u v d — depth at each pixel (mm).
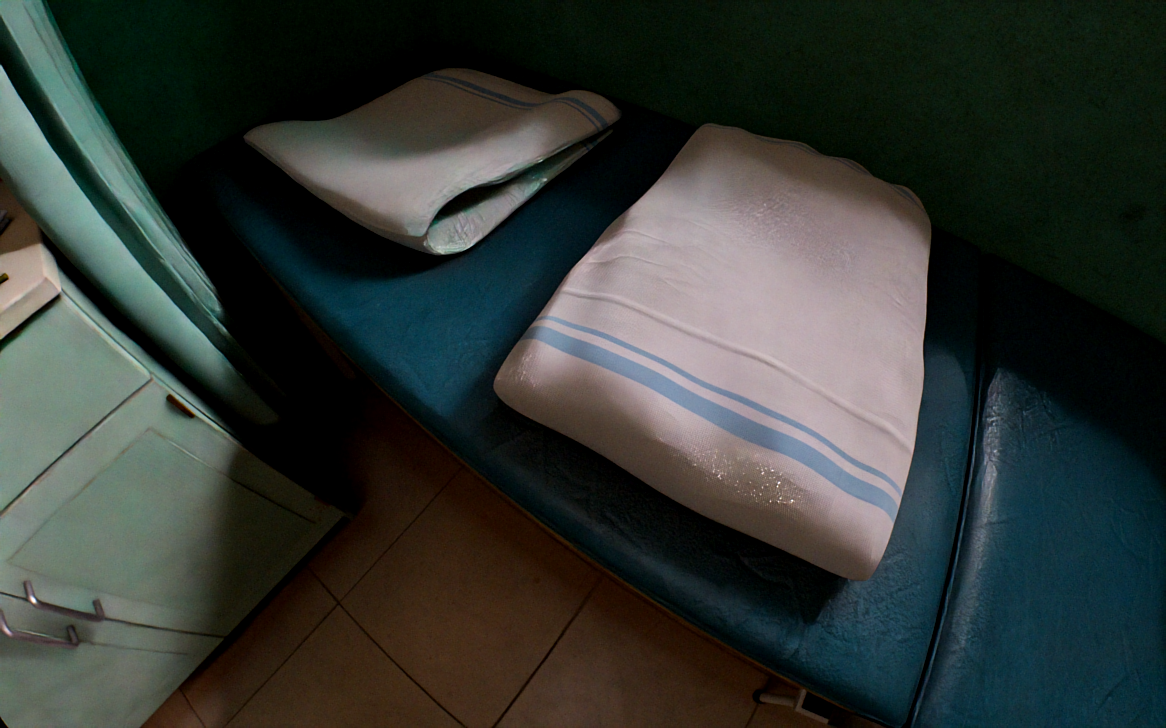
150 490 413
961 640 258
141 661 422
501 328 451
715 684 700
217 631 566
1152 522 303
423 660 691
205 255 756
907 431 306
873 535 261
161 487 428
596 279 393
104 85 489
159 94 573
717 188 475
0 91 206
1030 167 519
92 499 342
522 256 526
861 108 621
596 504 337
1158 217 434
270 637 662
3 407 245
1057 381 429
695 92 765
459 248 510
